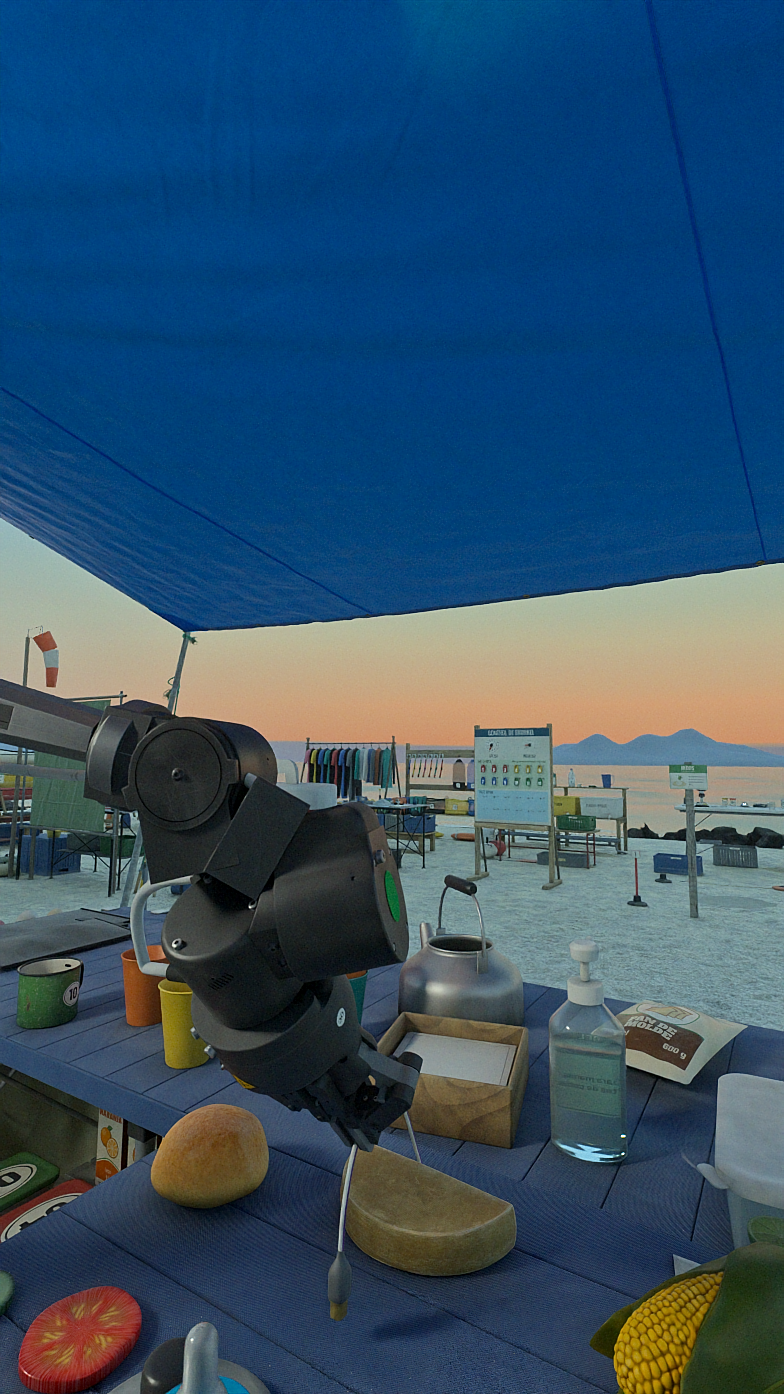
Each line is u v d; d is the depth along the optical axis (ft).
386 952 0.918
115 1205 1.633
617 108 2.981
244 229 3.781
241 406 5.299
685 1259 1.466
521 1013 3.260
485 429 5.165
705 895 21.008
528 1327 1.291
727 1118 1.907
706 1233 1.831
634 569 7.479
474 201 3.447
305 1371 1.193
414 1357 1.223
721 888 22.267
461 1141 2.265
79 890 20.911
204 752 0.980
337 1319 1.243
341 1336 1.266
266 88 3.064
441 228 3.602
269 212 3.661
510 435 5.200
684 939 15.698
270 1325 1.290
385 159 3.287
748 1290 1.139
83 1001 3.545
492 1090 2.256
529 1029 3.227
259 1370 1.194
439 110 3.049
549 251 3.665
